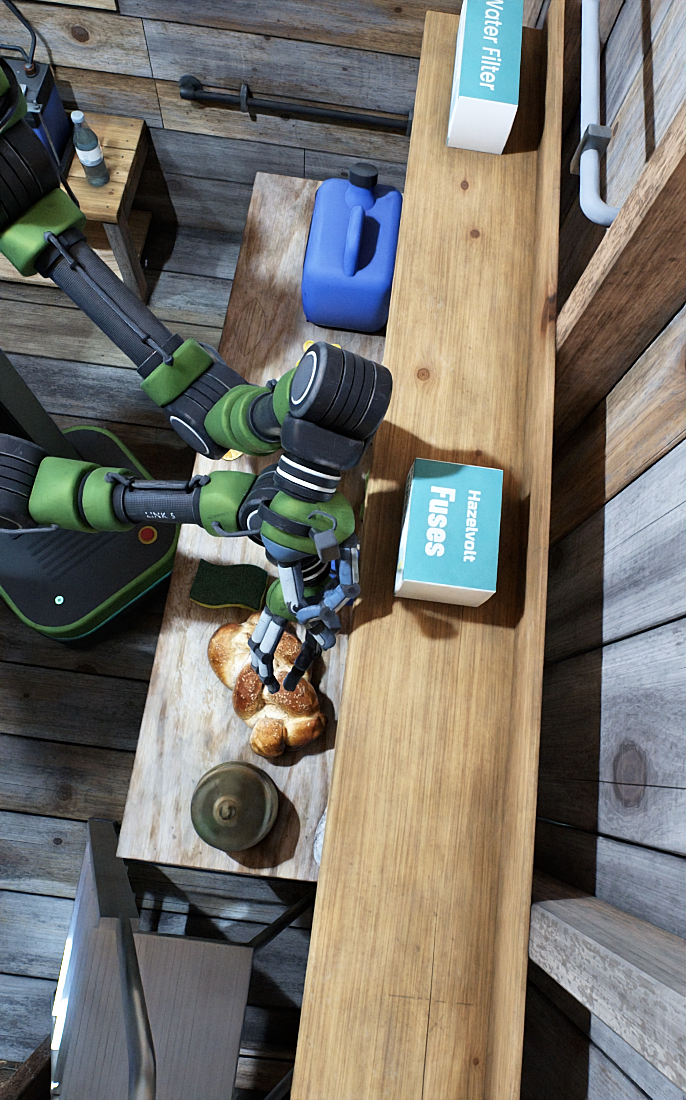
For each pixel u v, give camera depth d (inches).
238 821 35.12
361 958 24.59
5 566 67.30
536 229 33.80
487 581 26.07
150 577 68.77
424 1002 24.31
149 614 77.12
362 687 27.36
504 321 32.68
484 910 25.32
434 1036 24.02
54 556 67.92
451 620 28.37
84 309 33.21
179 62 69.30
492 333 32.44
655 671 24.08
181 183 85.25
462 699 27.49
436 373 31.61
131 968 32.16
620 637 27.44
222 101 71.34
